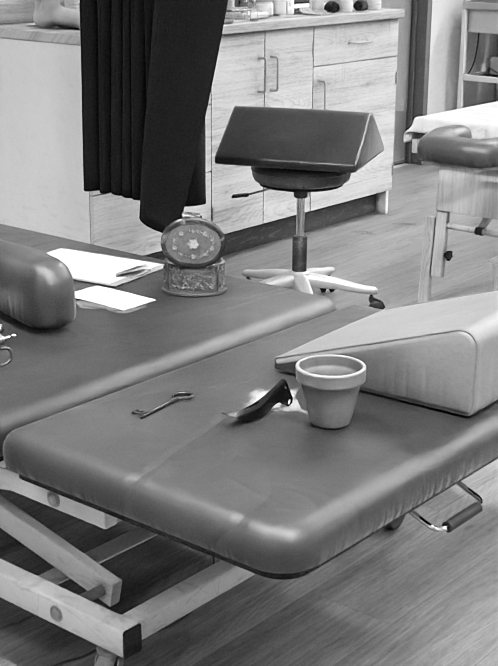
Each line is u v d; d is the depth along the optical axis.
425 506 2.929
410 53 6.893
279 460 1.971
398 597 2.534
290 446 2.022
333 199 5.477
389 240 5.365
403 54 6.854
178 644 2.364
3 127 4.596
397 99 6.895
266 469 1.939
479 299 2.410
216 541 1.810
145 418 2.132
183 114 3.745
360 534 1.853
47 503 2.157
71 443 2.033
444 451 2.029
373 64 5.506
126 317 2.680
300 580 2.597
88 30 3.953
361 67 5.443
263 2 5.050
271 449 2.011
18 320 2.593
